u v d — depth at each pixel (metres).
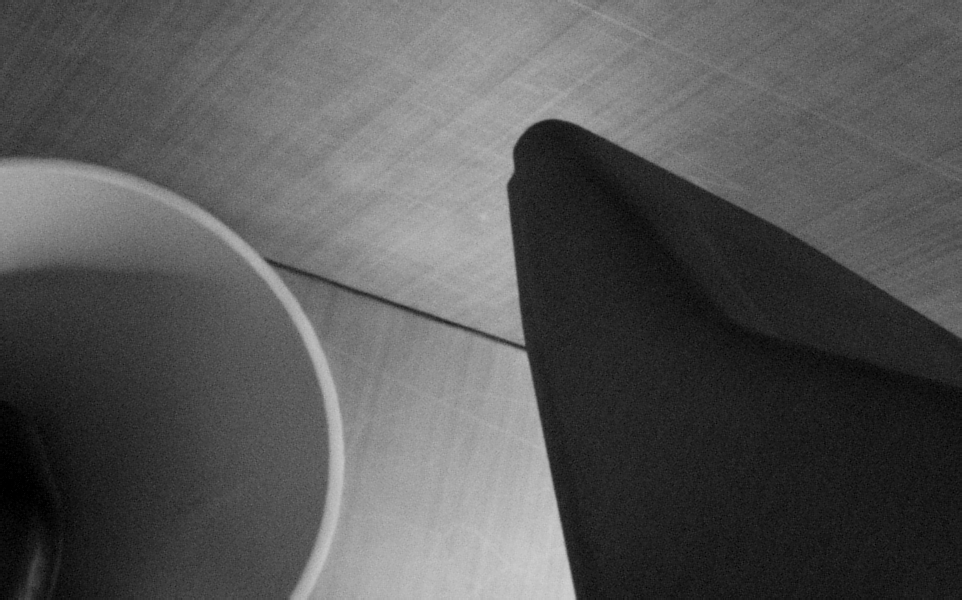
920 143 0.562
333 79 0.566
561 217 0.059
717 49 0.524
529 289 0.058
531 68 0.546
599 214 0.056
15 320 0.293
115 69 0.576
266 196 0.650
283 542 0.265
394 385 0.391
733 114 0.558
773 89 0.542
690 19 0.511
